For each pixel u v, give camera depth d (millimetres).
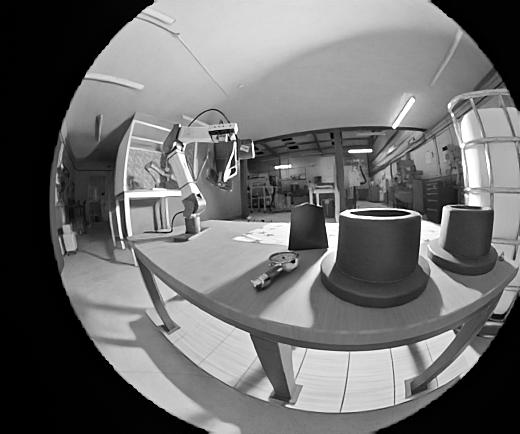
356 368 268
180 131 431
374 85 1819
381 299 122
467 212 124
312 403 142
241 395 187
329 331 106
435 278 134
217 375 227
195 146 1995
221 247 365
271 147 13868
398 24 429
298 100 2544
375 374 210
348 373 254
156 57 643
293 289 187
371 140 10520
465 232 125
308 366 320
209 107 2353
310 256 304
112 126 1279
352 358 324
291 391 176
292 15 662
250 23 723
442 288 107
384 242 145
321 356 365
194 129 450
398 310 108
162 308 384
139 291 637
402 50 834
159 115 1971
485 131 177
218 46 967
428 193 2670
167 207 2333
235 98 2257
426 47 541
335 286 164
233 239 442
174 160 440
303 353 390
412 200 3743
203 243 390
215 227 633
